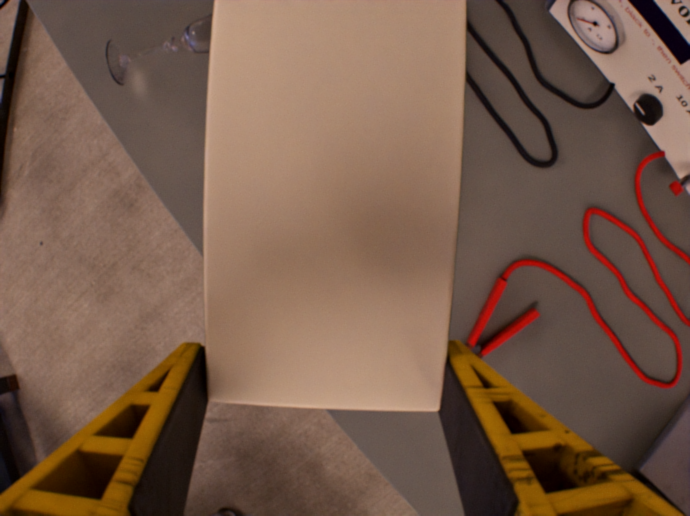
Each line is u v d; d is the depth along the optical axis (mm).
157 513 59
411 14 80
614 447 462
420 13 79
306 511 1267
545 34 471
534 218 469
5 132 1301
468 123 472
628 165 466
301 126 83
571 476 62
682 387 461
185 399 79
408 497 468
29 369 1295
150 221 1290
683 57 329
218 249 86
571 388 465
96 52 484
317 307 88
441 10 79
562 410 465
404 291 88
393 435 469
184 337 1282
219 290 87
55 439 1290
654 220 465
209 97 82
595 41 416
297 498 1268
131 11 484
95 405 1287
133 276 1289
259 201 85
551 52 470
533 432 66
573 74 469
